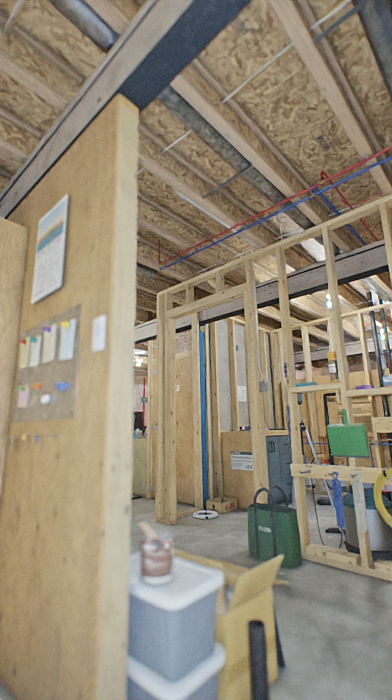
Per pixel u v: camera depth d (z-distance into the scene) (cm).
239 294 313.0
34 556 124.8
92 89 152.2
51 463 127.1
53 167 172.4
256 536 241.1
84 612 99.9
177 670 95.6
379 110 200.4
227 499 397.0
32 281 168.4
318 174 248.9
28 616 120.9
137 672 99.2
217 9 110.6
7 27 153.0
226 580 146.8
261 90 186.7
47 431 133.3
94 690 91.8
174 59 124.7
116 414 110.1
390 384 218.2
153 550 108.2
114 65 140.7
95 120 146.9
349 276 308.2
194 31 116.3
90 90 153.6
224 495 404.1
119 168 129.4
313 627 157.3
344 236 310.4
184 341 460.0
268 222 305.0
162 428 362.4
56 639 107.3
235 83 182.6
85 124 151.8
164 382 375.6
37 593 119.3
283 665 131.9
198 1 108.5
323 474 235.4
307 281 335.8
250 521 247.1
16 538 136.8
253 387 286.7
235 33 160.1
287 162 232.2
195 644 101.1
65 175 160.3
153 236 322.8
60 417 127.7
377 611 170.1
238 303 390.1
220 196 259.3
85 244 135.8
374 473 214.6
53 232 154.5
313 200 265.5
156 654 98.7
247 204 279.9
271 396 543.2
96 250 128.9
